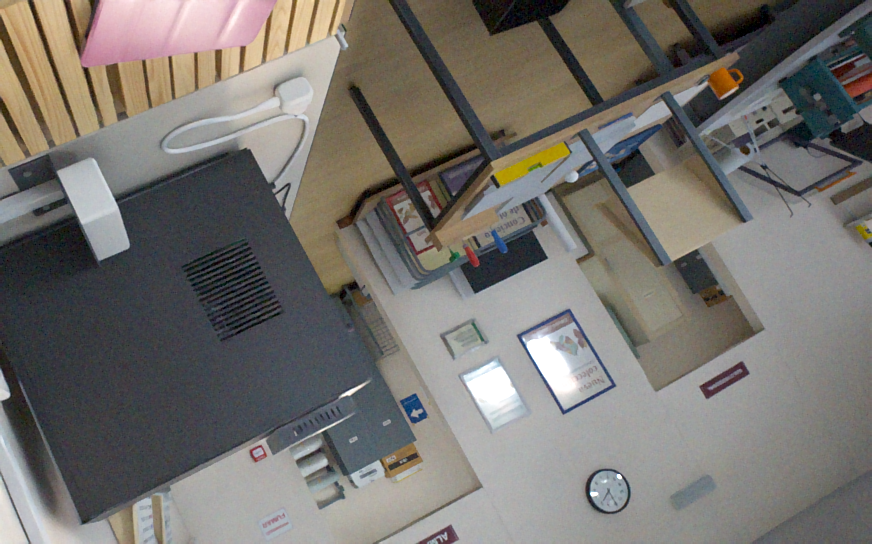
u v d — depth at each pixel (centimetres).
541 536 506.4
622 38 468.7
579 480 517.9
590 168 342.1
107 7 62.9
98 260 99.8
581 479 518.1
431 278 532.9
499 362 534.9
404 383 852.9
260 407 102.6
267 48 84.3
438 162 536.5
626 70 543.7
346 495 816.6
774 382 546.2
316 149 398.6
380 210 522.7
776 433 536.2
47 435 99.7
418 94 394.7
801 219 582.8
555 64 455.2
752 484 525.3
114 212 89.7
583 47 449.8
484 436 521.2
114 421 100.8
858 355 556.5
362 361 105.3
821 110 294.0
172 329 104.6
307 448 805.1
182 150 105.0
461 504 508.2
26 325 103.3
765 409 540.3
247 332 105.2
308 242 573.7
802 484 527.8
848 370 552.8
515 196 315.5
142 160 103.4
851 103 281.6
